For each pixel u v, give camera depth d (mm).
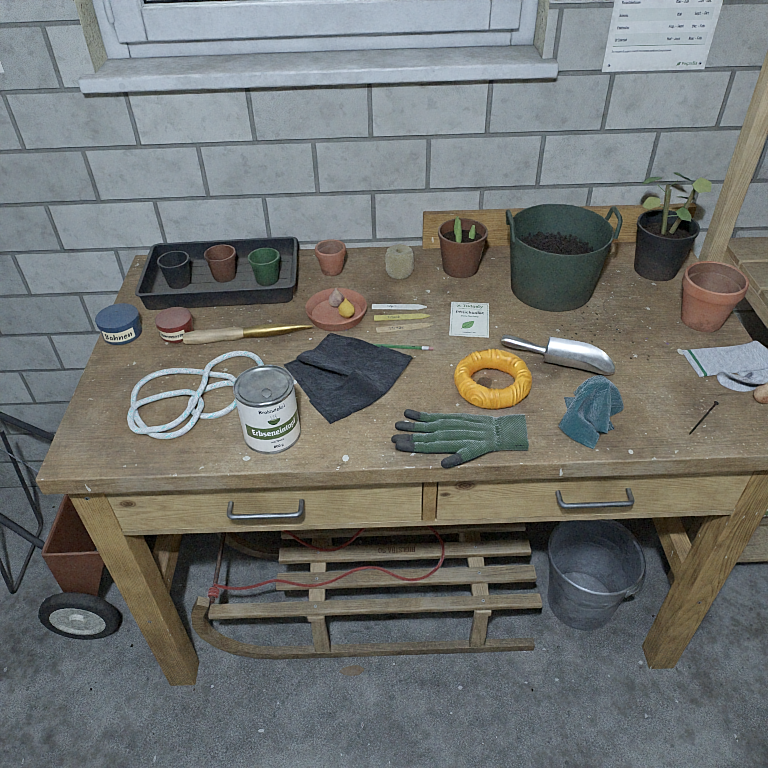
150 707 1704
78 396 1286
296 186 1546
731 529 1334
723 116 1459
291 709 1693
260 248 1532
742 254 1592
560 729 1643
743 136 1462
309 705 1700
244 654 1763
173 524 1278
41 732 1664
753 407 1224
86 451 1183
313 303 1465
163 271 1500
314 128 1457
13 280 1696
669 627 1609
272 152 1491
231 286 1536
